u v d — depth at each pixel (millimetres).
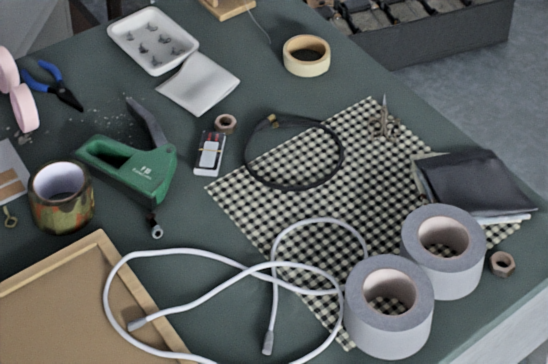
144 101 1613
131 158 1457
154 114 1587
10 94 1539
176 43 1733
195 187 1458
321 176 1480
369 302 1295
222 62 1700
